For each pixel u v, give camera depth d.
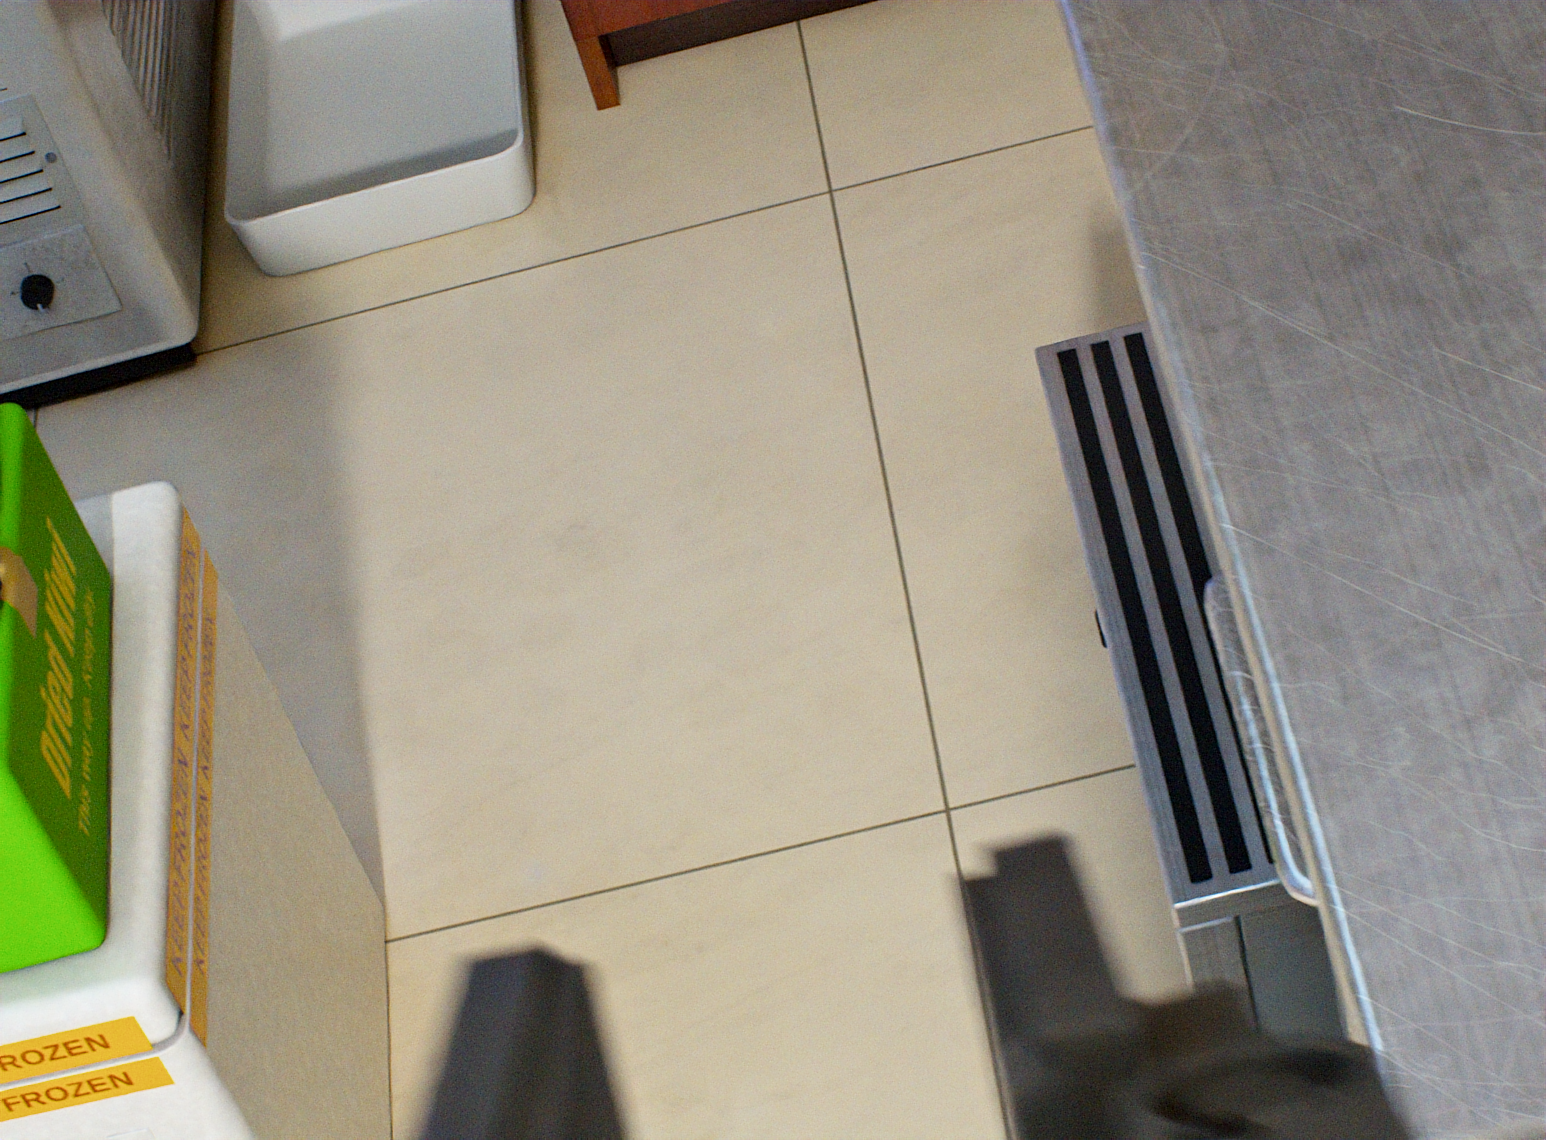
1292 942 1.829
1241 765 1.626
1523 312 0.891
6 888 1.486
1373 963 0.752
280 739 1.851
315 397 2.371
